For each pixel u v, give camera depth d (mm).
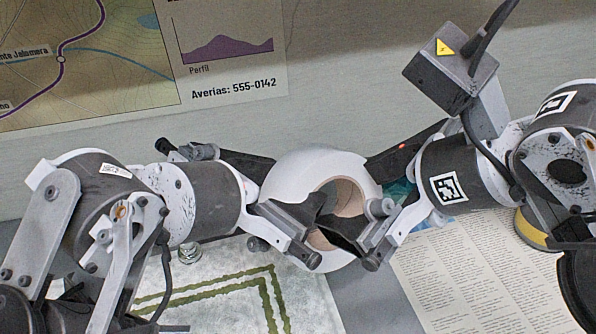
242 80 544
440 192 311
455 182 300
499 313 486
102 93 521
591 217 294
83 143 563
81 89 512
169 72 519
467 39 283
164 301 289
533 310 487
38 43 469
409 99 615
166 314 503
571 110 247
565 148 242
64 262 565
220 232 330
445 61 266
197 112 565
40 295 226
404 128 650
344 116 614
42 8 447
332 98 590
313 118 606
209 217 307
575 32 593
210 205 306
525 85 638
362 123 628
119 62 499
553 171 259
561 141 241
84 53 485
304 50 535
